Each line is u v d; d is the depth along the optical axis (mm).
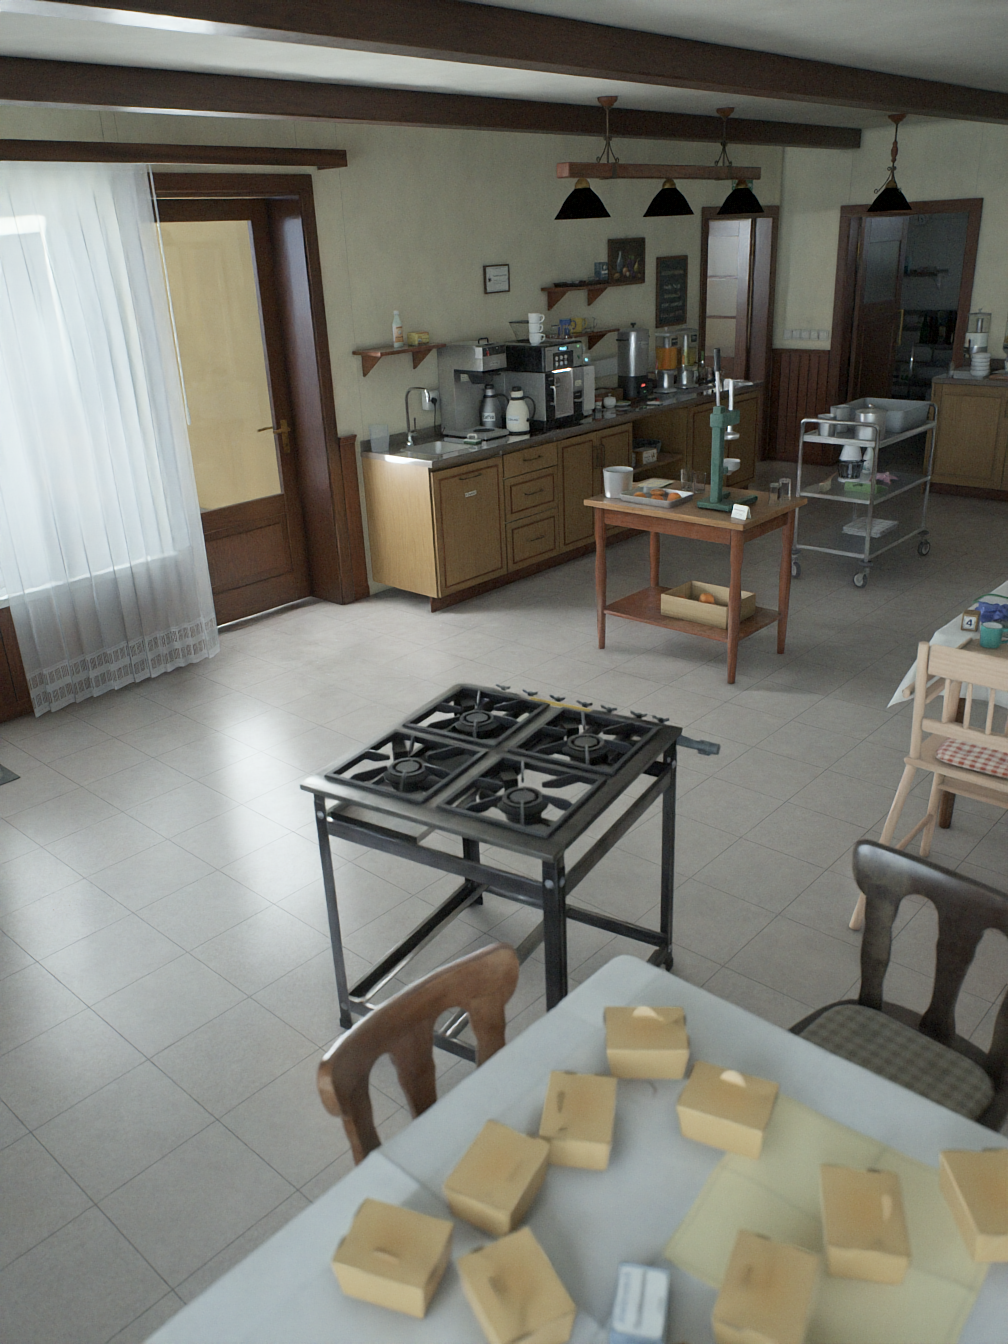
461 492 6055
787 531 5121
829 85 4890
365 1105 1766
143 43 3663
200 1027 2979
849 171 8574
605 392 7372
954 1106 1984
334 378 5989
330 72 4464
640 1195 1508
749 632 5072
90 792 4312
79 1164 2548
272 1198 2433
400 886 3588
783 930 3274
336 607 6375
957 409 7983
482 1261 1349
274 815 4073
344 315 5941
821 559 6857
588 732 2874
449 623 6023
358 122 5034
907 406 6530
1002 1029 2051
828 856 3645
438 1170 1563
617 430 7019
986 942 3178
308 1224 1487
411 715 2974
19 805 4236
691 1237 1440
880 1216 1384
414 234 6177
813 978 3060
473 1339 1321
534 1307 1289
